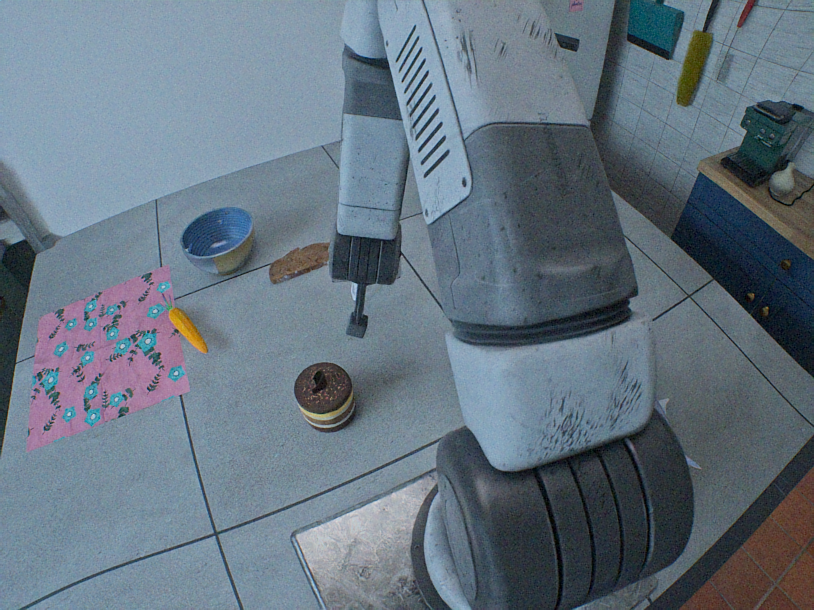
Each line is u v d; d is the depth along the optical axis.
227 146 1.103
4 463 0.588
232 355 0.759
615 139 2.058
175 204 1.073
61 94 0.787
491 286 0.176
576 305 0.167
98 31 0.745
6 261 1.077
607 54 1.855
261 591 0.496
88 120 0.859
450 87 0.182
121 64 0.818
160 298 0.850
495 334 0.185
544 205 0.176
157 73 0.878
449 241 0.208
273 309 0.830
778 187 1.091
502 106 0.178
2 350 0.921
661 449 0.183
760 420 0.632
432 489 0.335
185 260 0.927
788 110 1.006
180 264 0.919
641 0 1.461
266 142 1.152
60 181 0.911
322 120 1.187
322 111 1.167
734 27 1.250
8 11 0.658
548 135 0.184
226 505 0.578
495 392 0.172
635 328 0.174
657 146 1.834
